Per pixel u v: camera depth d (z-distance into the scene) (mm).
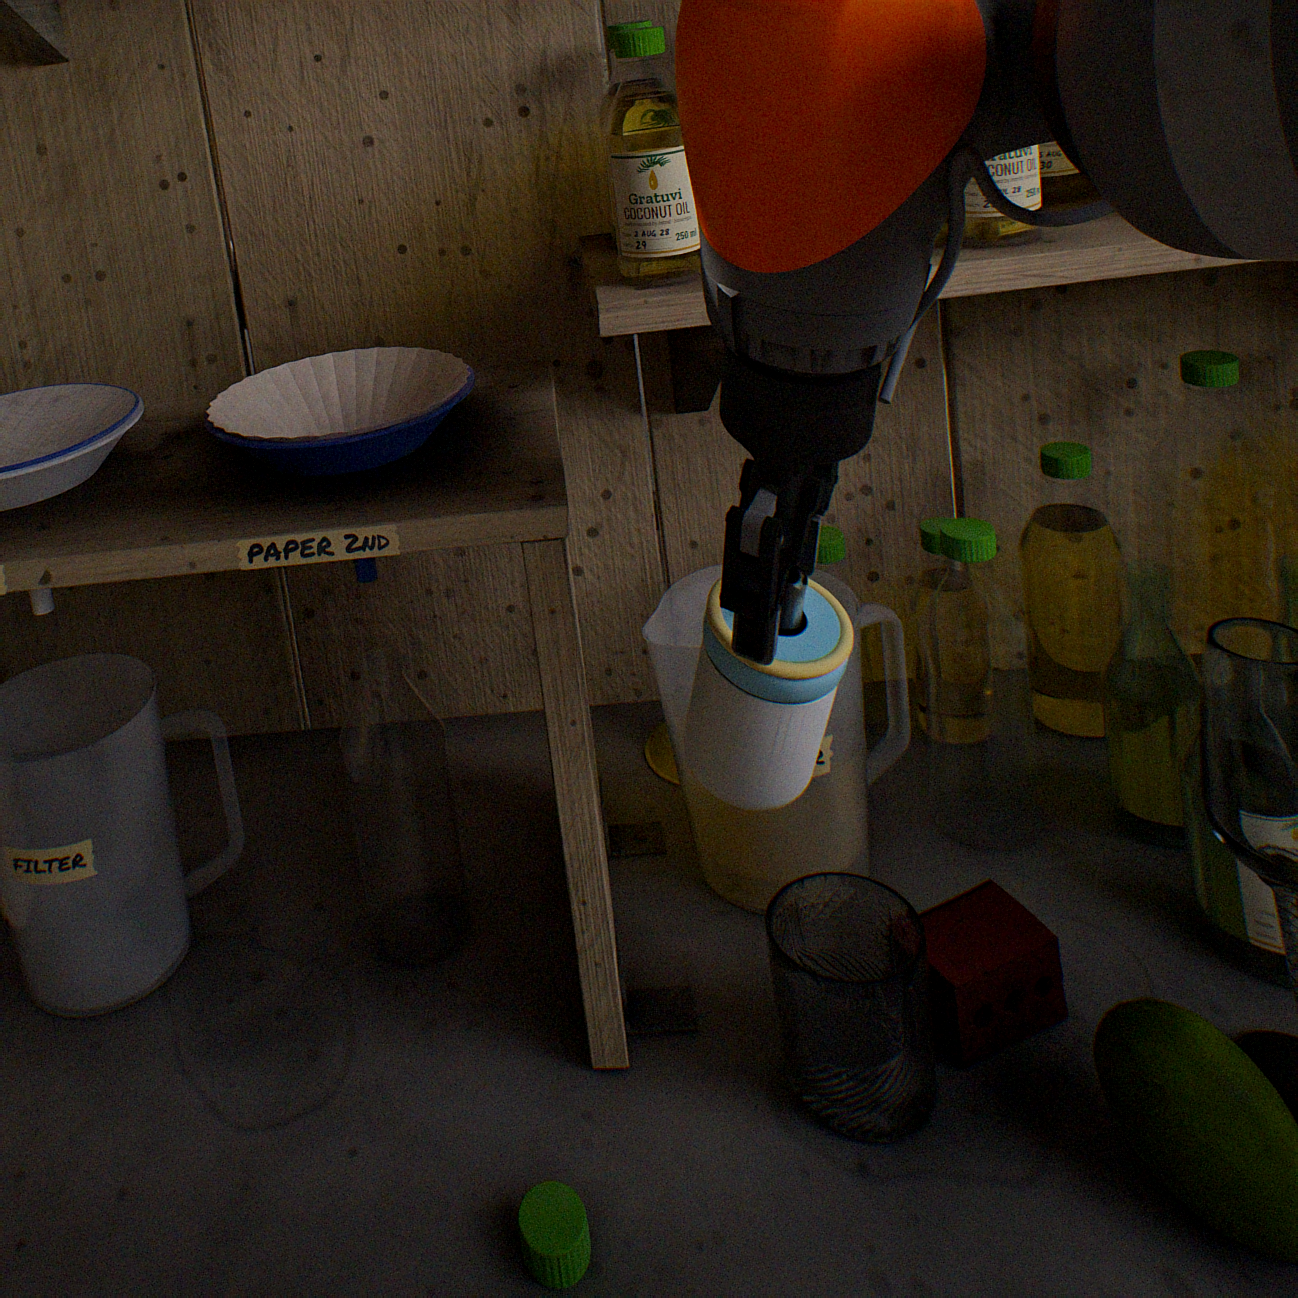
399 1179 687
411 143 1028
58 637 1133
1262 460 1017
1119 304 1004
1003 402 1026
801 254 554
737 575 619
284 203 1046
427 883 910
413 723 1112
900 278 564
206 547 689
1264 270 990
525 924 857
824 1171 662
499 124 1019
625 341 1043
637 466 1061
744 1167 668
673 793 969
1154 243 778
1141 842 852
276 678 1122
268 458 754
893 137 519
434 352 857
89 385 899
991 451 1034
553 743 699
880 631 1069
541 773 1017
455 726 1098
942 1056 716
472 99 1018
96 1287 664
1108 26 404
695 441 1053
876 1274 620
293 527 691
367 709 1121
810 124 518
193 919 907
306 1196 686
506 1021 779
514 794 996
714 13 540
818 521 708
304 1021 801
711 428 1050
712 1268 627
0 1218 707
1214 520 1029
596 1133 696
